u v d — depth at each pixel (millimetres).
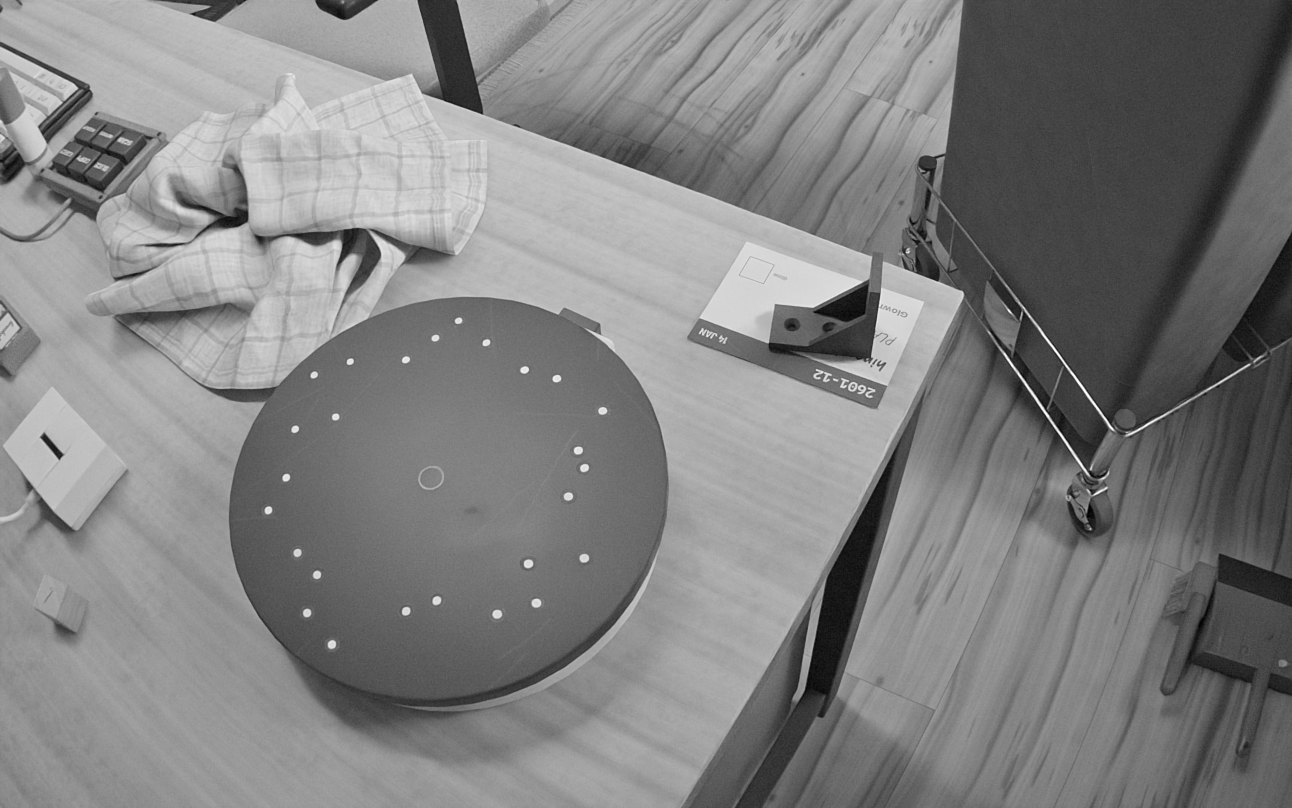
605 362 419
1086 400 1066
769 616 374
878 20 1907
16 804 289
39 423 413
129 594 376
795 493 412
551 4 1991
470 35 1145
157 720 333
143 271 507
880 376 450
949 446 1248
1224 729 927
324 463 387
